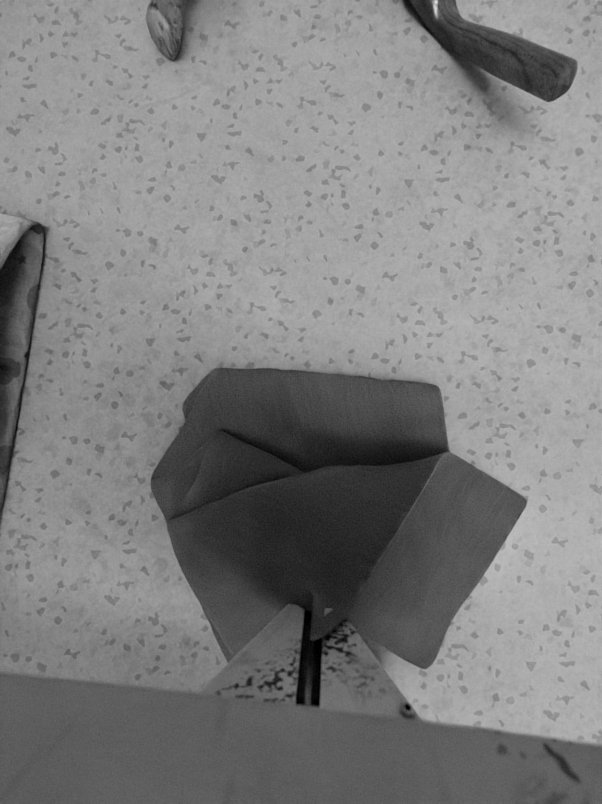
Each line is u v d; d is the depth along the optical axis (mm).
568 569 163
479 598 163
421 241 170
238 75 174
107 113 175
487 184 170
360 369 168
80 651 166
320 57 174
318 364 168
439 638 159
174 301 171
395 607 146
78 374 170
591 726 160
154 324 171
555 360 166
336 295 169
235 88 174
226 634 153
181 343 170
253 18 175
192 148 173
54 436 169
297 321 169
